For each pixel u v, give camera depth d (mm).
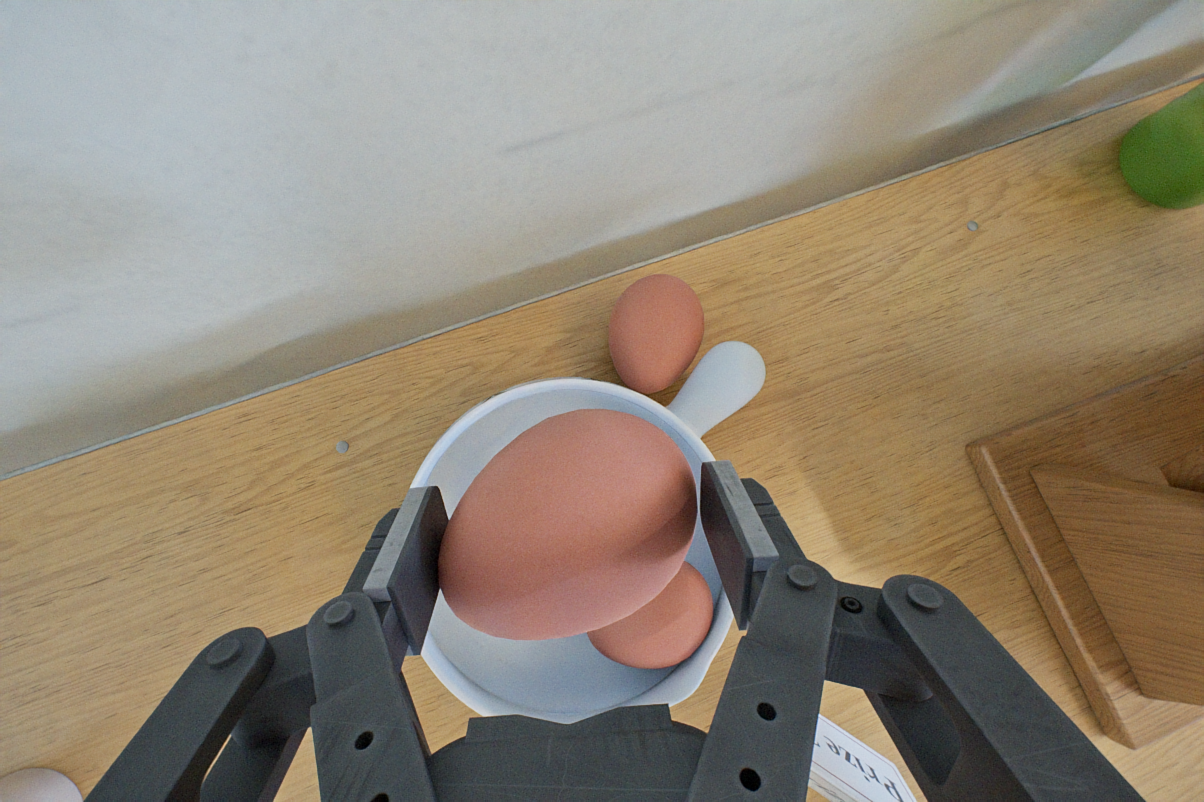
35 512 300
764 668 70
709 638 252
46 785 273
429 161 217
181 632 295
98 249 199
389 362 325
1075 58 356
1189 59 441
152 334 268
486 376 327
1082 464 325
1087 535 302
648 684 280
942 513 332
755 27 210
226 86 154
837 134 332
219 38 141
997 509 330
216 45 142
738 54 222
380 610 99
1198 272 368
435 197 243
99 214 183
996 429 342
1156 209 373
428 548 121
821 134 324
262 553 304
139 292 232
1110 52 368
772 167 344
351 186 214
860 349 345
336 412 318
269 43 146
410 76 173
